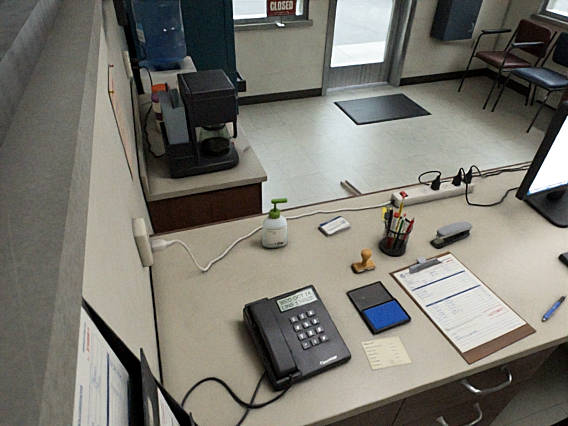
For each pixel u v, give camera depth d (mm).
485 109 4302
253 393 871
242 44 3910
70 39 663
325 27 4063
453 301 1069
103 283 508
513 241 1262
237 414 835
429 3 4255
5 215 308
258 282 1119
